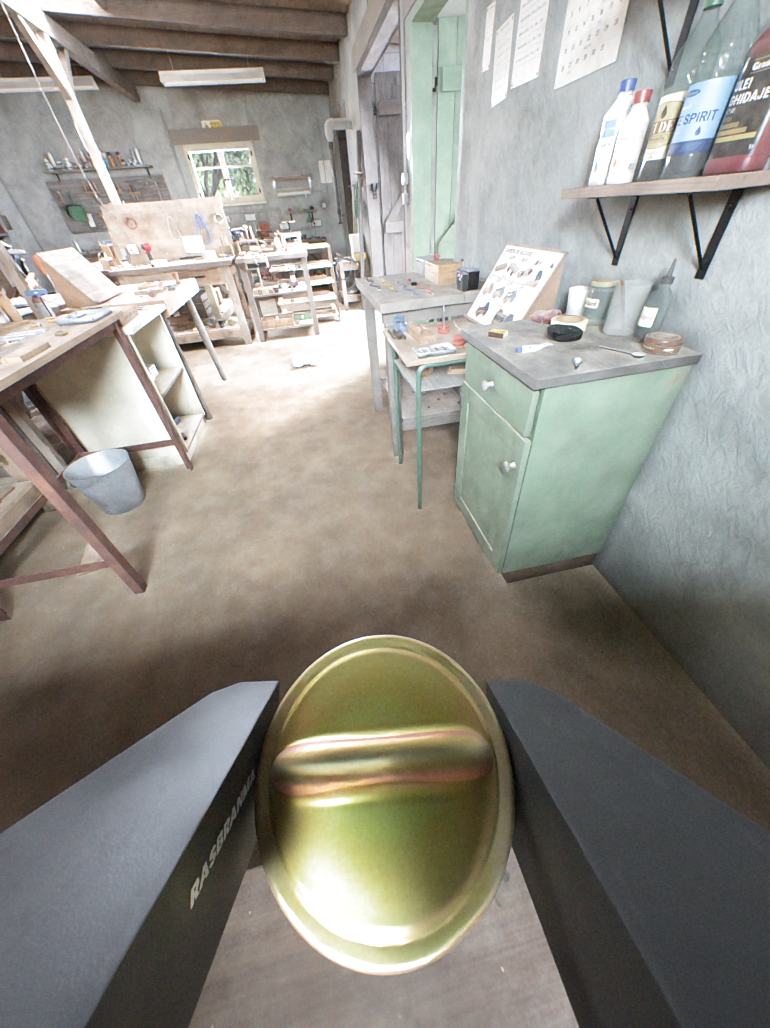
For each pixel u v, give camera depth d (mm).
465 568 1491
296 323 4319
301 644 1282
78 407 1960
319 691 79
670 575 1108
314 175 6384
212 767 61
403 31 2361
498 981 182
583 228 1193
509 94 1442
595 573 1427
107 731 1109
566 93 1166
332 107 5727
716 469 915
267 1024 177
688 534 1023
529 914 197
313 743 64
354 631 1306
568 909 50
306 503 1898
